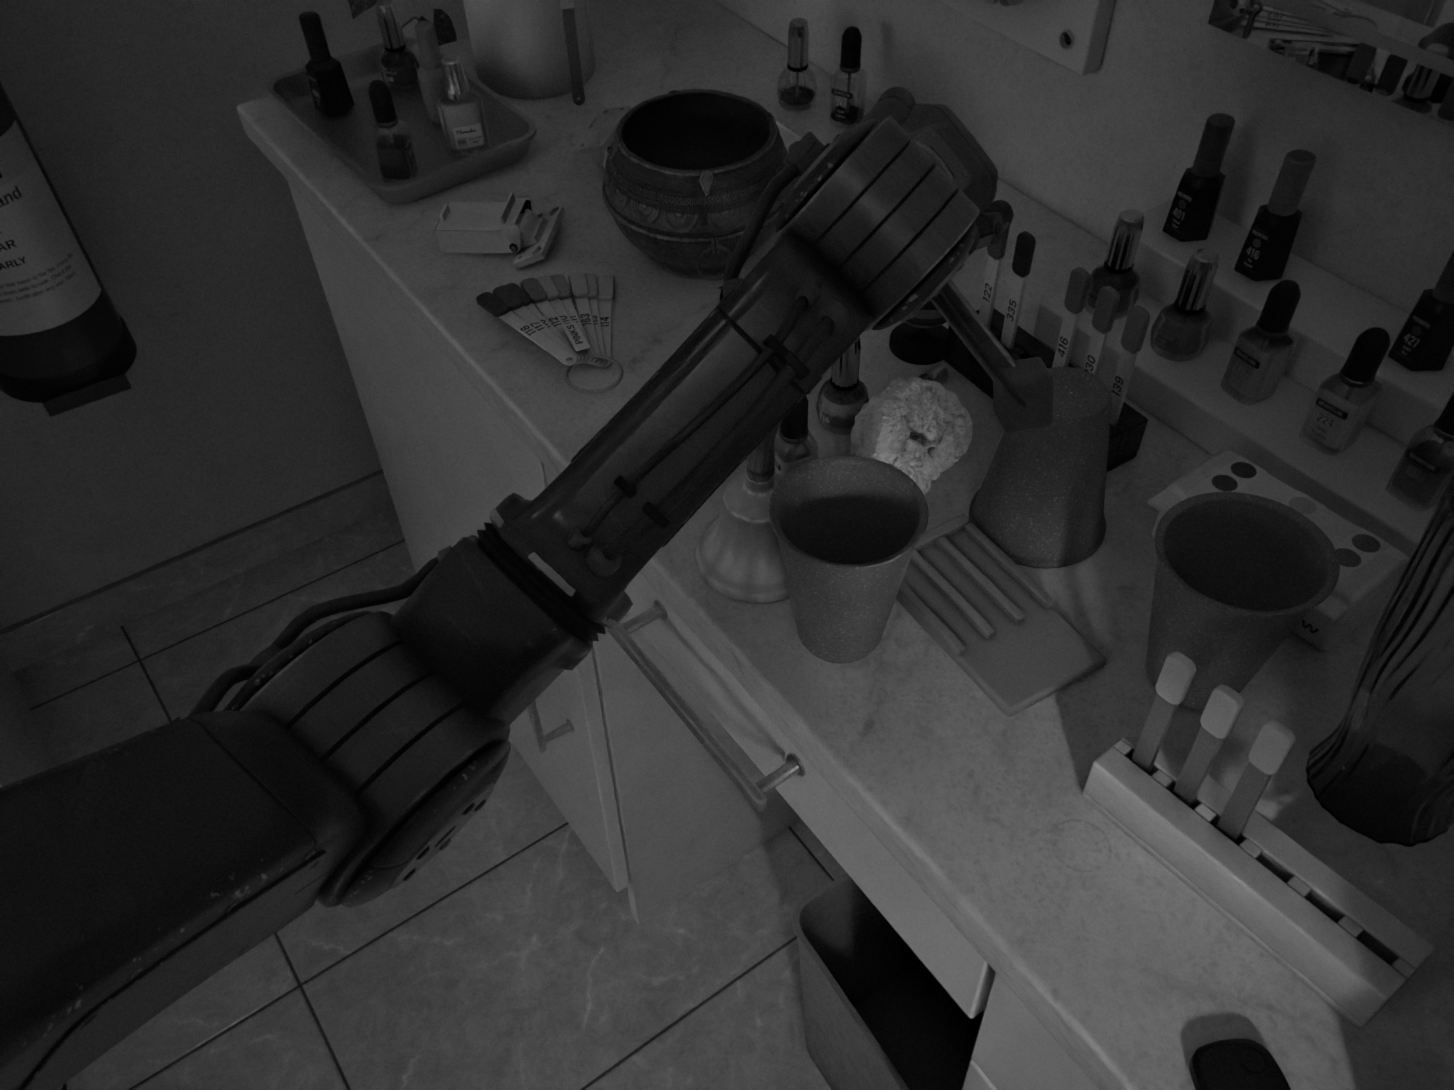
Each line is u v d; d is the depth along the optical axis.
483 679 0.471
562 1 1.096
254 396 1.806
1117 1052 0.570
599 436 0.479
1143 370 0.846
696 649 0.851
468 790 0.458
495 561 0.480
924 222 0.478
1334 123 0.806
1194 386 0.831
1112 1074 0.568
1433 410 0.761
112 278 1.594
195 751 0.378
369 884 0.450
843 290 0.487
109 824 0.337
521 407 0.880
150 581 1.889
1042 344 0.860
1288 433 0.798
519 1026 1.481
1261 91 0.837
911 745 0.681
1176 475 0.818
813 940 1.312
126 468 1.762
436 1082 1.442
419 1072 1.450
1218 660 0.645
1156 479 0.816
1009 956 0.602
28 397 1.469
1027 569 0.766
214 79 1.522
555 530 0.474
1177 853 0.615
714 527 0.767
